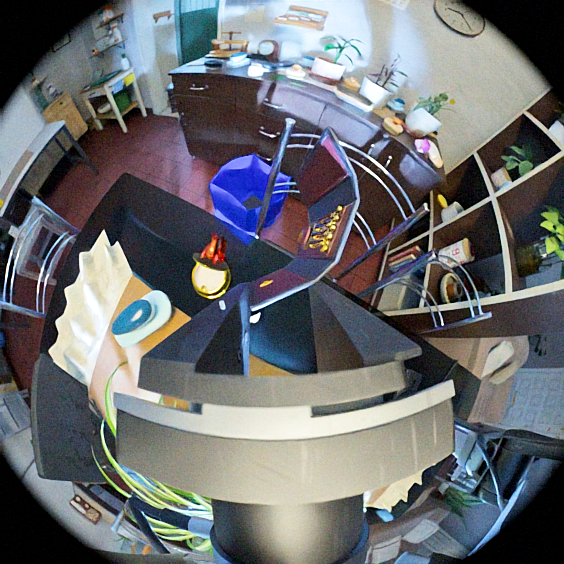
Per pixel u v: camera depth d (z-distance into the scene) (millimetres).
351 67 556
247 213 815
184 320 341
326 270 111
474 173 620
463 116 443
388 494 306
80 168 1000
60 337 249
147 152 1173
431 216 856
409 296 977
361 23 242
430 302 714
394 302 988
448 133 612
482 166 464
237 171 966
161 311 305
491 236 547
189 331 60
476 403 796
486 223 522
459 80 265
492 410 767
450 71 254
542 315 191
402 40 244
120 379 281
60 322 241
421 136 572
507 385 763
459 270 811
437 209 868
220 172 853
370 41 339
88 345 272
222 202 906
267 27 389
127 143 1154
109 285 314
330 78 508
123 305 317
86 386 243
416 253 981
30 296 668
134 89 827
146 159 1159
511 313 311
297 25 321
